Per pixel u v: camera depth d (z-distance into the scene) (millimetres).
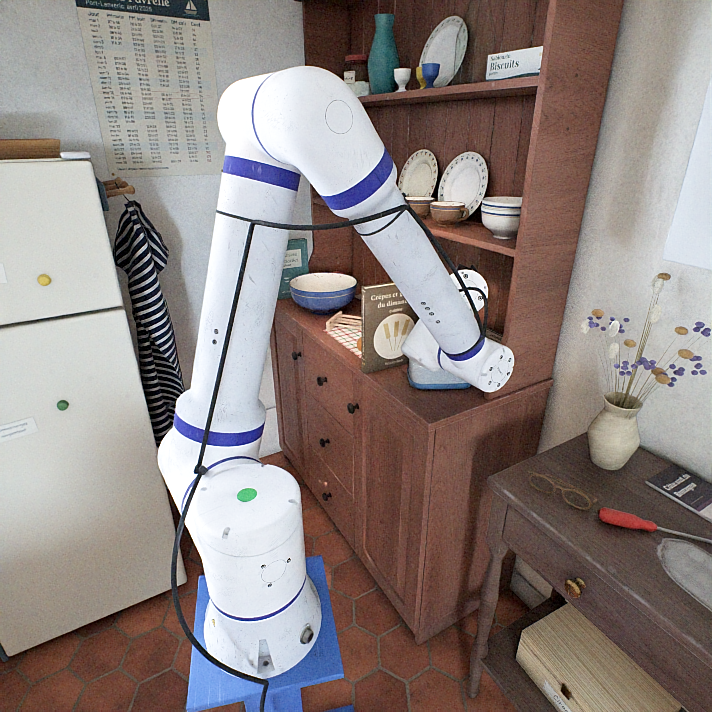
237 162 678
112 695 1357
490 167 1313
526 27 1121
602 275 1124
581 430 1275
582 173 1064
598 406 1213
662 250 994
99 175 1587
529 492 979
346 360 1413
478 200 1328
